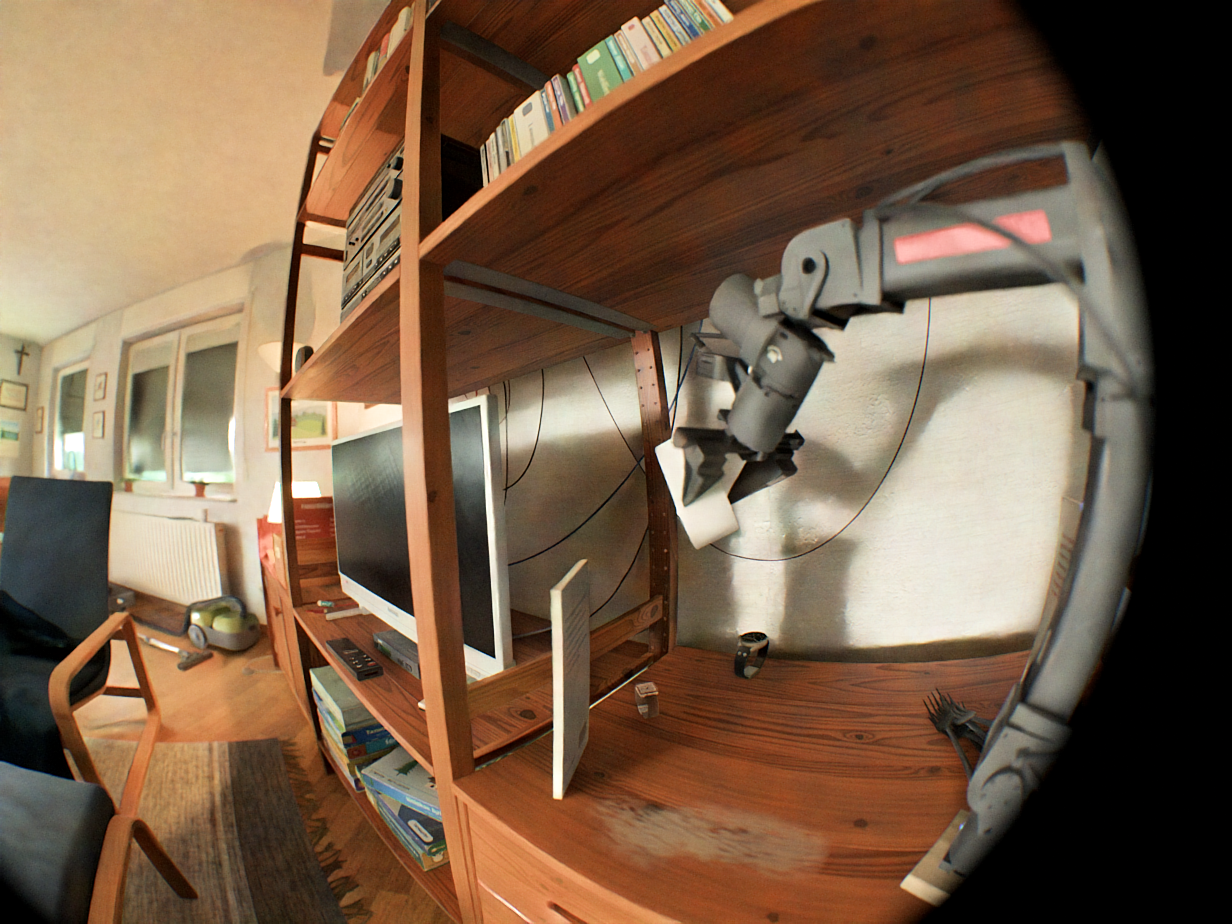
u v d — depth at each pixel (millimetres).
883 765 160
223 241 2267
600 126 243
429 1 526
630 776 315
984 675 154
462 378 1027
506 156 432
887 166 207
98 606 888
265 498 2273
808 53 136
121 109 996
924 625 332
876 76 125
